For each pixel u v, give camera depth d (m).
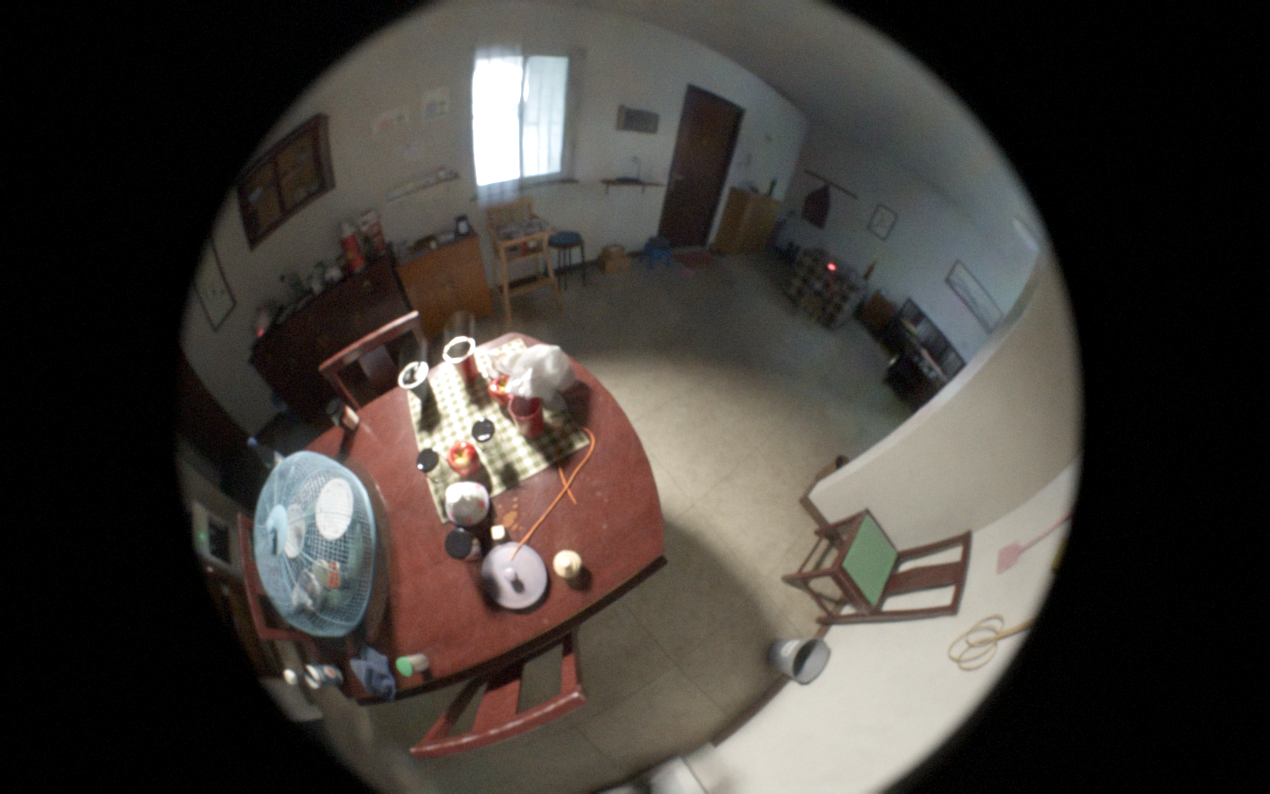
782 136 2.197
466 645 0.393
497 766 0.430
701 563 1.247
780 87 1.304
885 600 0.768
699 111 1.659
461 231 1.406
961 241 1.224
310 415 1.201
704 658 0.961
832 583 1.185
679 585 1.176
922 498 0.750
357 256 0.927
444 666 0.346
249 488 0.699
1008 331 0.239
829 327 2.645
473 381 0.777
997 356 0.313
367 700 0.195
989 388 0.376
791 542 1.335
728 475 1.544
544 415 0.744
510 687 0.375
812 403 1.980
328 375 0.574
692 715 0.767
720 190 2.681
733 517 1.401
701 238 3.347
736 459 1.610
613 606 1.090
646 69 1.059
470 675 0.368
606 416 0.769
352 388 1.505
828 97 0.967
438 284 1.508
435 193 1.221
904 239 2.081
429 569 0.471
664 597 1.136
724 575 1.216
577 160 1.647
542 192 1.739
